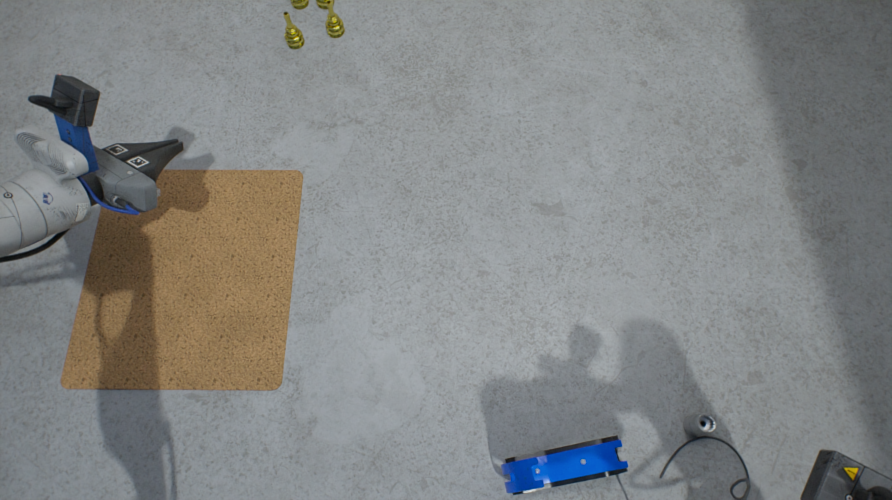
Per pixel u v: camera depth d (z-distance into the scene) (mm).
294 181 1001
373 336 908
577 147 1023
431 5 1137
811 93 1059
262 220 976
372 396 876
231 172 1008
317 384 883
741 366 887
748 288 931
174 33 1118
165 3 1143
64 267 952
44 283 942
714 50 1094
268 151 1025
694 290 930
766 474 833
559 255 953
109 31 1120
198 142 1033
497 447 849
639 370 886
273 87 1072
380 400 874
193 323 915
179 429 861
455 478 835
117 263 951
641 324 911
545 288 933
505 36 1109
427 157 1018
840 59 1085
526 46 1101
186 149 1028
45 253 961
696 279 937
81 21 1129
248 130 1040
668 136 1030
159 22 1127
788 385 877
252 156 1022
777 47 1095
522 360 893
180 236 967
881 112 1044
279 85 1074
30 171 655
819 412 863
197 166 1016
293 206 985
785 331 906
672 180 999
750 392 874
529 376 884
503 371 887
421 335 908
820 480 423
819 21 1116
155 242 963
